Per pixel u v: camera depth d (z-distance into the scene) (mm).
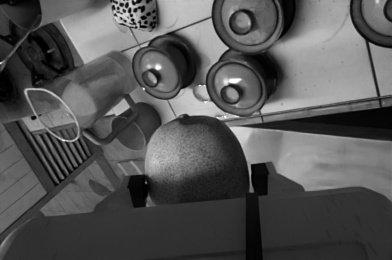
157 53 562
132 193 213
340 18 458
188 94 669
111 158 2502
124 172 2509
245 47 480
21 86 1068
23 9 603
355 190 174
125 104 779
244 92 509
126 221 169
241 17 437
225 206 172
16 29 908
